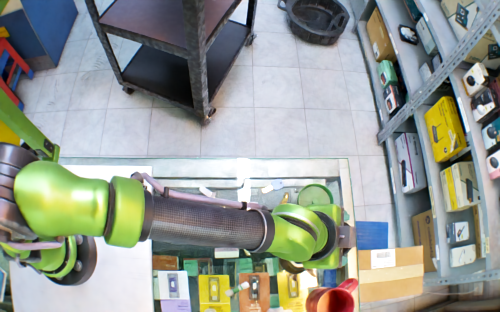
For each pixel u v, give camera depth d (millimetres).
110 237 229
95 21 1193
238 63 2008
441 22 1264
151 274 631
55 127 1714
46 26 1610
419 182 1563
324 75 2044
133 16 1254
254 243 316
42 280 569
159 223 255
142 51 1748
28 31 1463
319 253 415
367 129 1928
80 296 575
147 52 1748
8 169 188
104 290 592
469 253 1181
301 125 1887
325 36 1992
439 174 1343
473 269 1175
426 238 1446
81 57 1924
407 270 1004
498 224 902
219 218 293
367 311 1511
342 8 2108
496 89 1100
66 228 212
